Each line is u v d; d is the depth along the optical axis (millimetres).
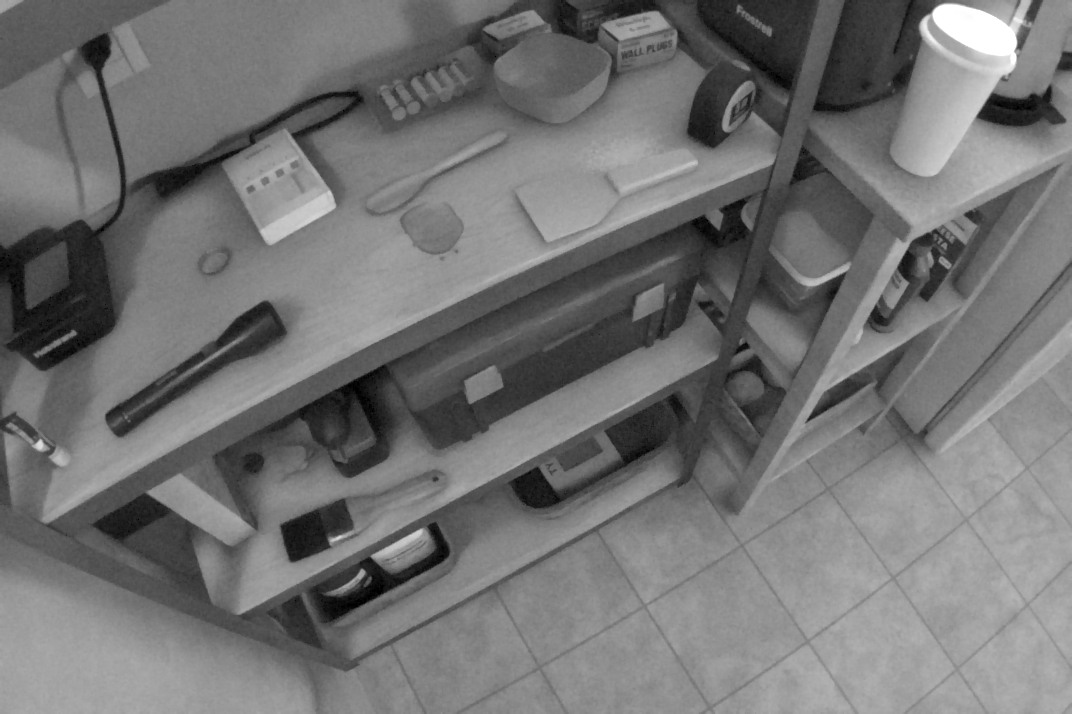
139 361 506
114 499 479
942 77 499
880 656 1223
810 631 1248
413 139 616
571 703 1190
